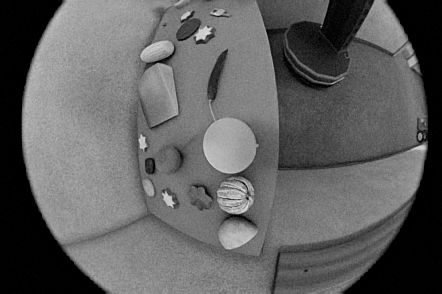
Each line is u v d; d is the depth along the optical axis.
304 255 0.117
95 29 0.111
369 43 0.376
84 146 0.152
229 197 0.132
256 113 0.176
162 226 0.268
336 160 0.710
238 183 0.144
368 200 0.163
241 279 0.099
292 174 0.739
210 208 0.191
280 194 0.498
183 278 0.091
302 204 0.370
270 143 0.167
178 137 0.234
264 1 0.567
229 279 0.101
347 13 0.177
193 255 0.174
